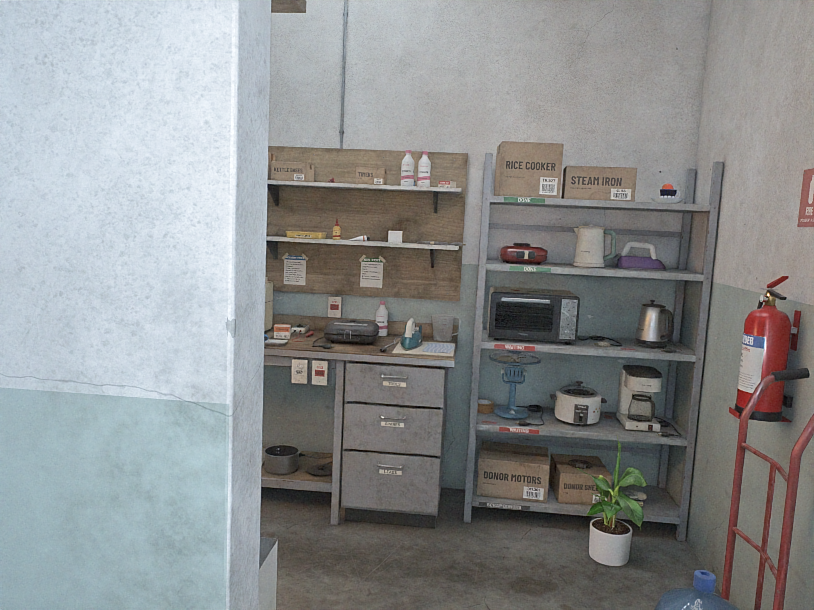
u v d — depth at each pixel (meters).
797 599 2.262
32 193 0.758
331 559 3.033
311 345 3.385
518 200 3.262
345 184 3.546
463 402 3.849
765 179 2.701
